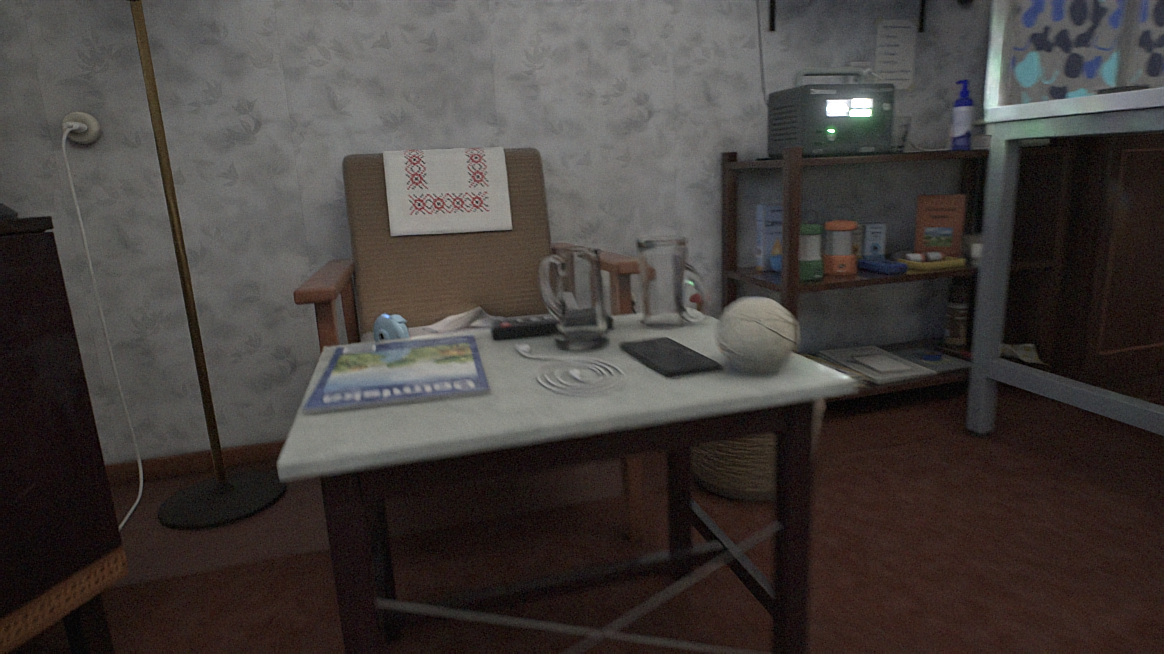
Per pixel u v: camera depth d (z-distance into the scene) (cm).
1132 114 131.7
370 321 159.1
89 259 153.7
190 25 159.8
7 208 92.8
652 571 99.7
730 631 108.1
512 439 66.5
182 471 178.0
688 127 198.9
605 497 155.1
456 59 177.6
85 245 152.7
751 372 79.9
